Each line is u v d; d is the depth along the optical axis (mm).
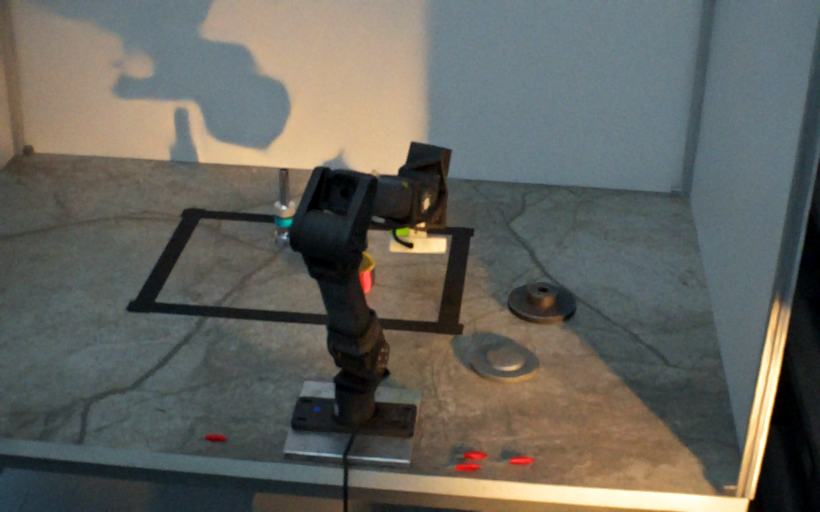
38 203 2622
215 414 1995
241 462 1899
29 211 2589
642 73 2631
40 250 2445
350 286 1778
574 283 2393
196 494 2804
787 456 3133
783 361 3247
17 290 2309
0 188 2679
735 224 2136
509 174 2767
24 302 2273
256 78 2714
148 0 2652
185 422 1974
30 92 2776
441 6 2603
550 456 1927
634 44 2604
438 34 2632
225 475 1926
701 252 2503
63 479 2831
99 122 2796
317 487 1920
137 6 2660
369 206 1736
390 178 1912
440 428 1982
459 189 2735
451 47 2643
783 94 1804
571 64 2637
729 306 2140
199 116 2768
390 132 2746
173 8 2656
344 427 1937
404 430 1935
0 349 2136
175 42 2691
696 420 2018
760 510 3164
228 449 1918
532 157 2743
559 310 2278
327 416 1960
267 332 2212
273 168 2802
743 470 1824
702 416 2028
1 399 2008
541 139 2722
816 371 2782
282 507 2514
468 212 2641
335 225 1705
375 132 2749
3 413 1976
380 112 2726
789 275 1669
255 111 2750
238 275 2383
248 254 2456
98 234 2509
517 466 1903
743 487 1844
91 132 2809
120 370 2094
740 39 2199
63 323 2215
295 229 1719
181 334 2197
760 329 1860
